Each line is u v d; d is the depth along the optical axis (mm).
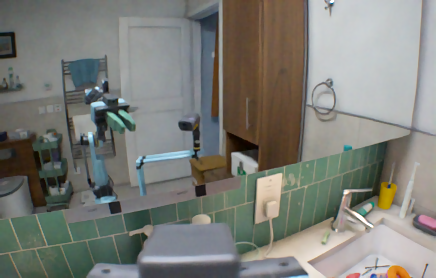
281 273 96
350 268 834
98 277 91
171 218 599
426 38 746
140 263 68
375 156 962
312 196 822
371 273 796
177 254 72
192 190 471
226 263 70
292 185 759
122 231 548
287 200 768
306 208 825
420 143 838
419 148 845
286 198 763
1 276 429
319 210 865
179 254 72
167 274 68
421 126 834
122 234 550
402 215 855
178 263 69
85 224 503
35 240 453
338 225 819
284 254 732
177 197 460
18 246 436
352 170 899
